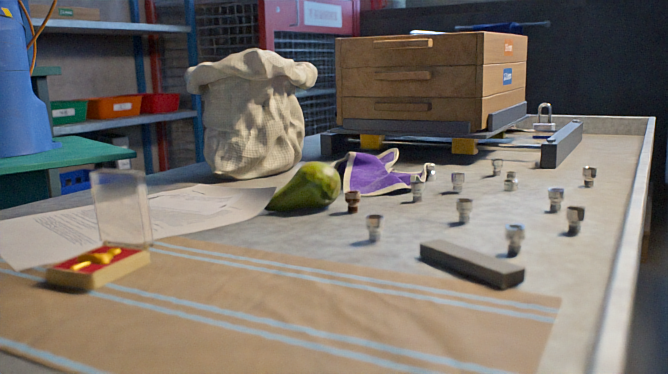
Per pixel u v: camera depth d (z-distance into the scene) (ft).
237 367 1.128
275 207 2.270
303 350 1.188
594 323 1.284
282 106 2.984
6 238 2.025
